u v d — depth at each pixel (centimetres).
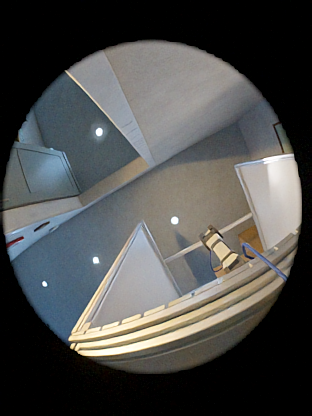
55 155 150.2
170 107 53.2
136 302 65.5
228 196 192.2
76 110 192.8
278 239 100.9
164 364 25.3
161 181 198.0
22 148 103.9
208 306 21.0
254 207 122.0
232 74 45.1
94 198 167.7
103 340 25.1
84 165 205.1
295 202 67.3
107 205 211.5
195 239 206.7
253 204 121.7
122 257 68.1
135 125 49.6
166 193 200.1
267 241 121.1
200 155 187.4
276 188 82.2
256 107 127.3
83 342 26.5
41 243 236.5
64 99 191.3
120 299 55.7
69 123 196.9
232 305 19.4
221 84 51.6
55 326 275.5
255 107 128.9
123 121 42.8
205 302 21.6
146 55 24.4
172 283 142.4
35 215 100.8
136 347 20.5
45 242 235.0
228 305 19.7
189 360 24.5
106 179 162.5
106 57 19.3
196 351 23.8
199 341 18.6
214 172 189.1
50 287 252.2
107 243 221.7
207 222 201.0
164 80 35.5
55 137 202.4
